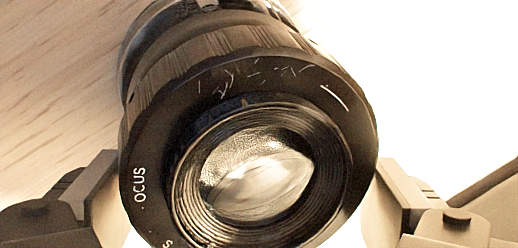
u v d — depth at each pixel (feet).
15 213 0.325
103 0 0.503
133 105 0.384
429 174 0.703
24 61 0.511
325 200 0.421
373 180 0.445
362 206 0.484
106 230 0.394
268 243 0.426
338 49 0.587
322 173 0.411
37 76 0.520
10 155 0.549
